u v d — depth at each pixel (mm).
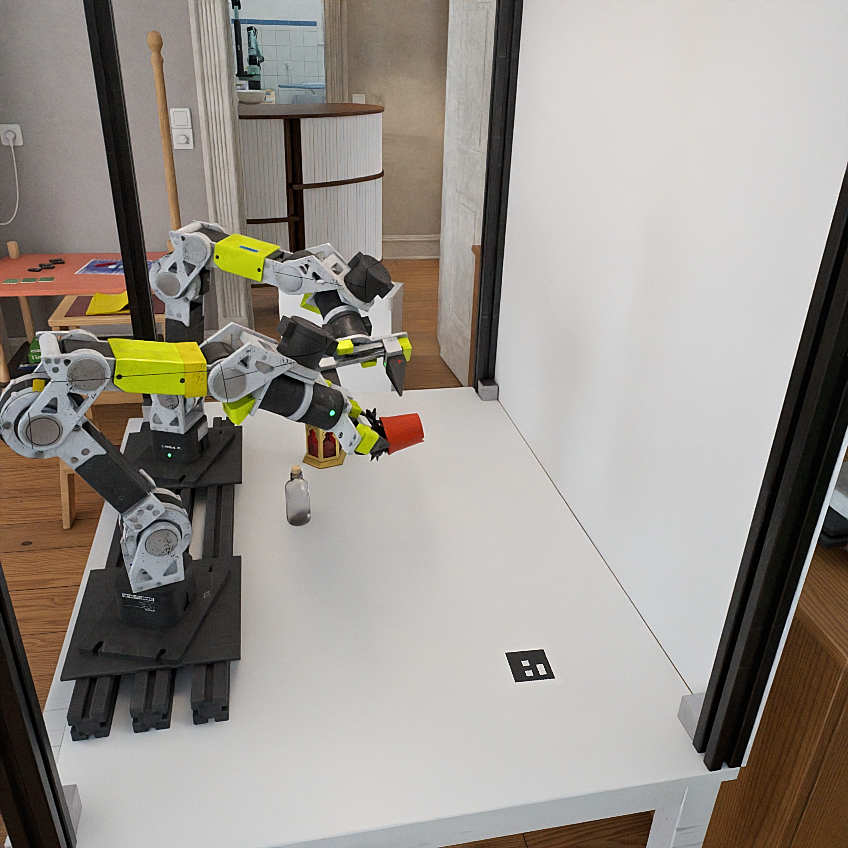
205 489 1357
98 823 791
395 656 1012
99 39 1300
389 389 2469
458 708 938
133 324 1518
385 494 1359
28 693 661
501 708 940
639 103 1003
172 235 1142
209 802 816
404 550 1216
